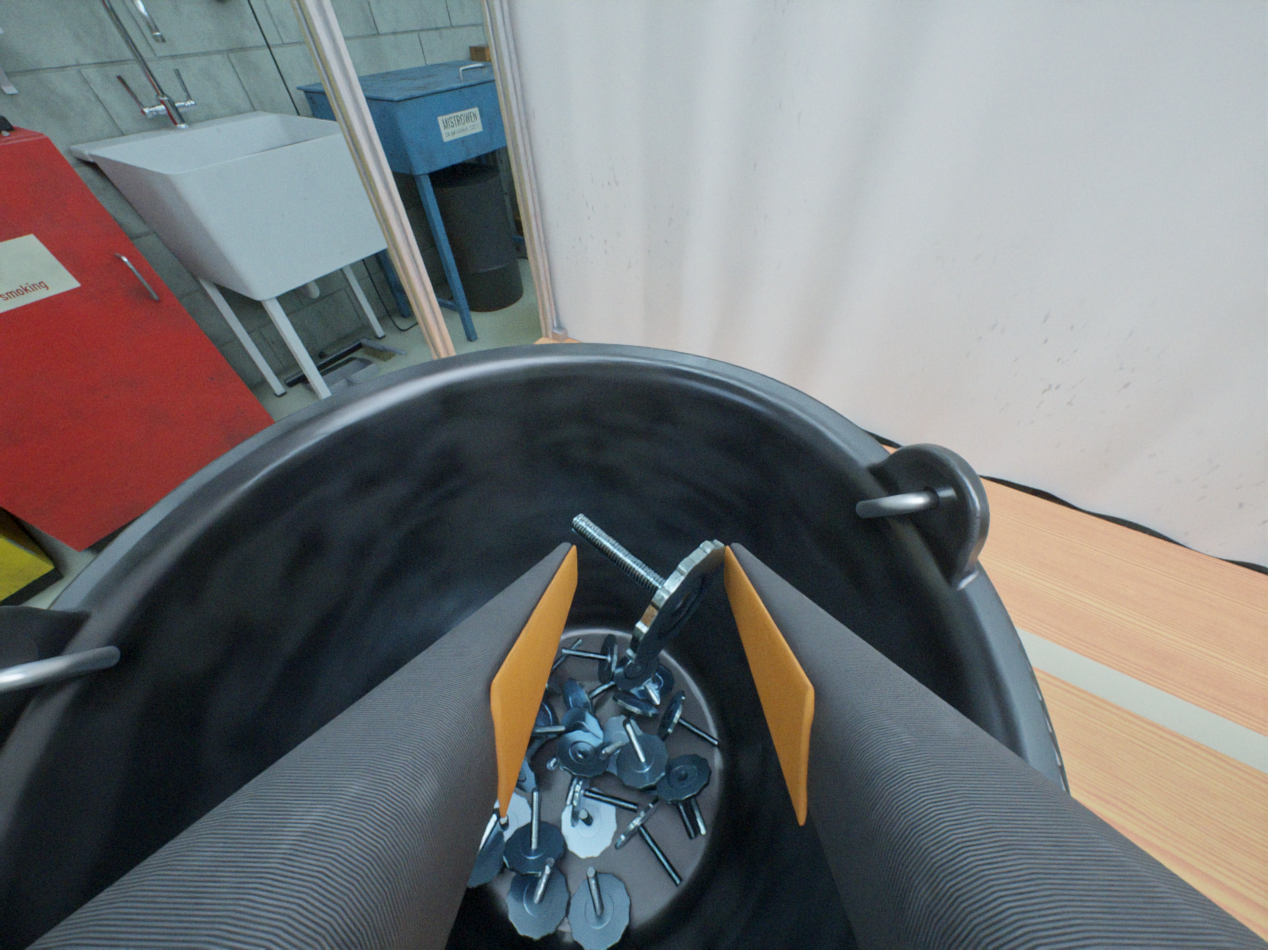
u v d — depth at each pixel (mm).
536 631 84
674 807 316
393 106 1488
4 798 120
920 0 330
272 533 205
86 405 1196
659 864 296
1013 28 321
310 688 224
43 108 1251
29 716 131
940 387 496
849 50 370
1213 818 314
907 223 422
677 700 338
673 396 248
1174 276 352
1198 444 410
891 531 176
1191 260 342
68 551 1381
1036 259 386
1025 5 312
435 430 251
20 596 1256
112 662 144
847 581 202
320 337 2092
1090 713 359
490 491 290
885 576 180
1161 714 358
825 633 74
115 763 145
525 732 76
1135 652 391
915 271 446
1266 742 344
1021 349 431
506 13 472
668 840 304
